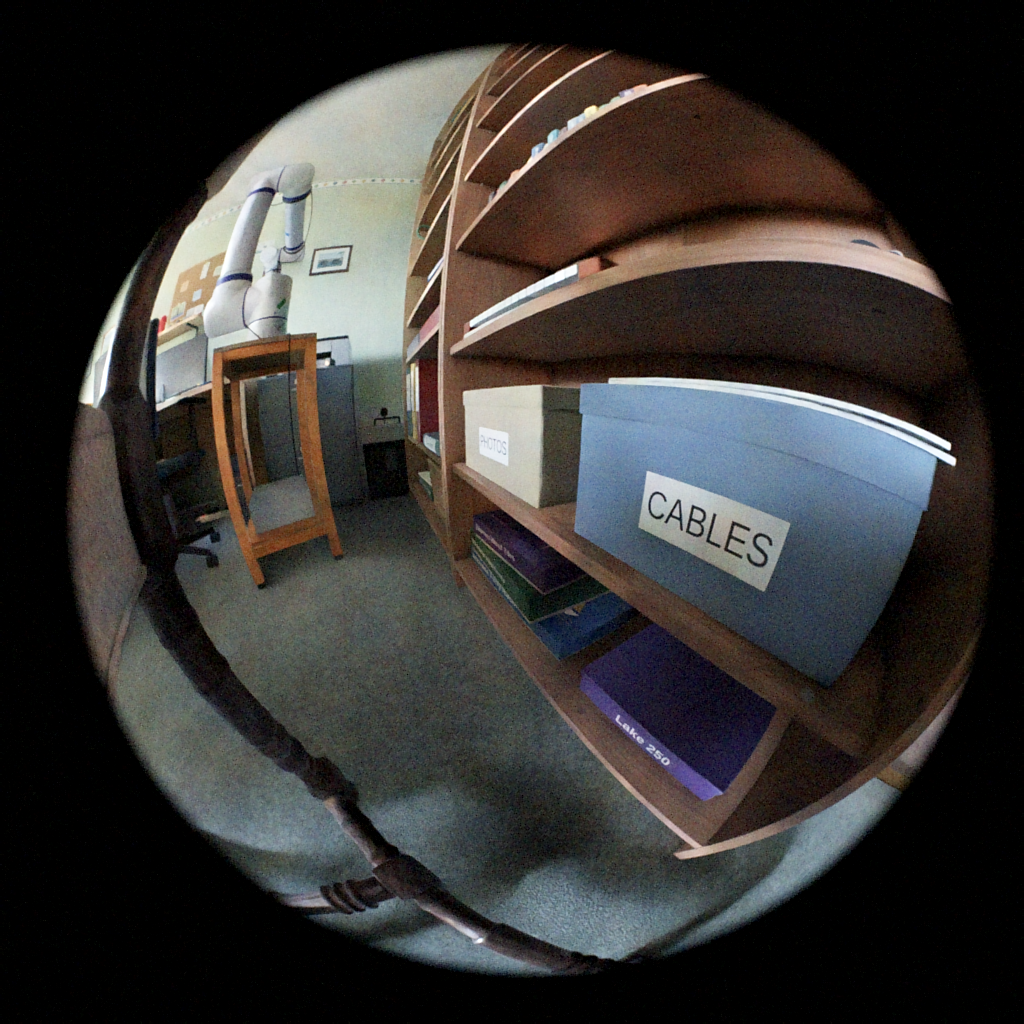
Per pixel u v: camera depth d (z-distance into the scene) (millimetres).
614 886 115
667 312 215
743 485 153
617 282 171
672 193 201
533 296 314
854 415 79
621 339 361
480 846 187
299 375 832
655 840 178
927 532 70
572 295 215
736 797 165
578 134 117
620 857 162
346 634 540
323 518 756
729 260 96
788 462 123
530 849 187
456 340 537
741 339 231
